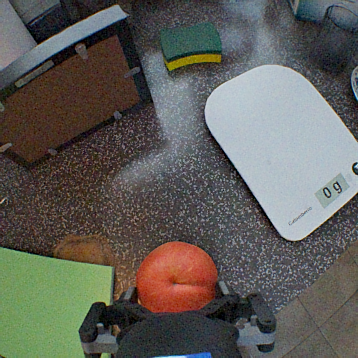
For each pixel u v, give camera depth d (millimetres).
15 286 310
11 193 361
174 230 325
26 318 296
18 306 301
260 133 331
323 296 1062
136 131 368
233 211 325
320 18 391
